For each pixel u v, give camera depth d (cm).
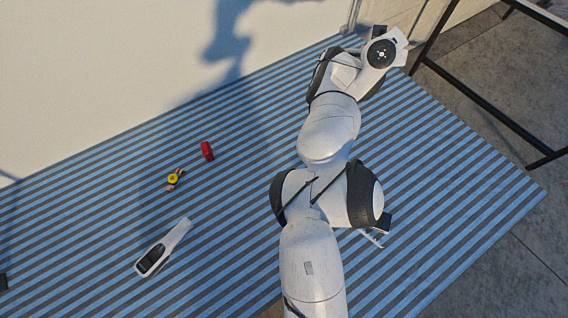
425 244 91.1
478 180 102.7
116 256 88.9
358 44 140.4
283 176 49.4
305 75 129.4
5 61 71.8
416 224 94.4
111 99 98.4
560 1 140.6
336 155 45.1
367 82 66.2
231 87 125.4
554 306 146.9
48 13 69.2
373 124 115.4
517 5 146.4
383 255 89.3
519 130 177.9
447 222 94.8
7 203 97.6
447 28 257.4
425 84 226.5
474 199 99.0
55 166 105.0
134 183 101.6
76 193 99.6
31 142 93.6
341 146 45.3
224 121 115.9
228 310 81.4
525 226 168.3
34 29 70.1
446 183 102.0
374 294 83.7
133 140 111.0
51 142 97.9
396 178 103.0
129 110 106.6
